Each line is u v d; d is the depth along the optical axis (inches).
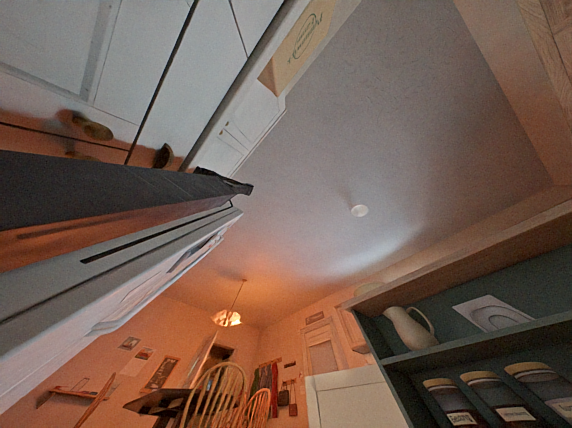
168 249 21.79
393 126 70.78
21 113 6.44
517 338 16.40
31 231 4.01
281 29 11.97
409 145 74.68
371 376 34.53
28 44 5.43
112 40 6.70
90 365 90.32
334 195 89.00
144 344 110.79
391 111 67.89
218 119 14.95
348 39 56.96
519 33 49.48
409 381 21.86
